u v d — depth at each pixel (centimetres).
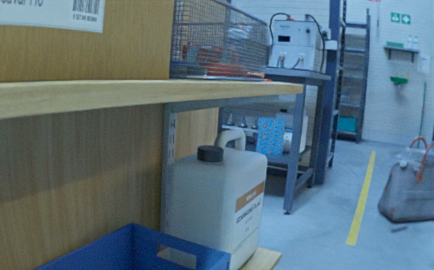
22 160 44.0
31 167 45.6
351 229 178.3
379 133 475.8
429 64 427.1
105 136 58.8
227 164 63.6
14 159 42.7
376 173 299.7
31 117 44.6
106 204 61.1
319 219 192.0
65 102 20.3
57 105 19.8
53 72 21.3
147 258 61.9
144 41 28.9
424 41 425.8
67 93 20.3
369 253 150.3
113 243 57.8
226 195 60.1
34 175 46.2
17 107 17.1
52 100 19.4
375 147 431.0
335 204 217.2
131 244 62.6
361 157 364.5
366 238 166.9
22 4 17.9
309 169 241.8
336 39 240.7
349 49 436.2
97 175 58.2
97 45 24.4
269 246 157.8
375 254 148.9
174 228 66.0
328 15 240.7
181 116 79.6
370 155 378.1
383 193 196.9
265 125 206.8
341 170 304.5
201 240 63.5
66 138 51.0
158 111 71.6
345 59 486.9
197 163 63.3
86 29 23.1
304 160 263.6
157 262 61.0
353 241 163.6
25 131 43.9
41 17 19.5
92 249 53.0
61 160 50.6
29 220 45.8
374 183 267.7
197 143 88.0
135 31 27.7
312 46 199.9
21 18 18.2
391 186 188.9
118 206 64.2
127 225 61.2
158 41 30.6
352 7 470.1
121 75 27.2
